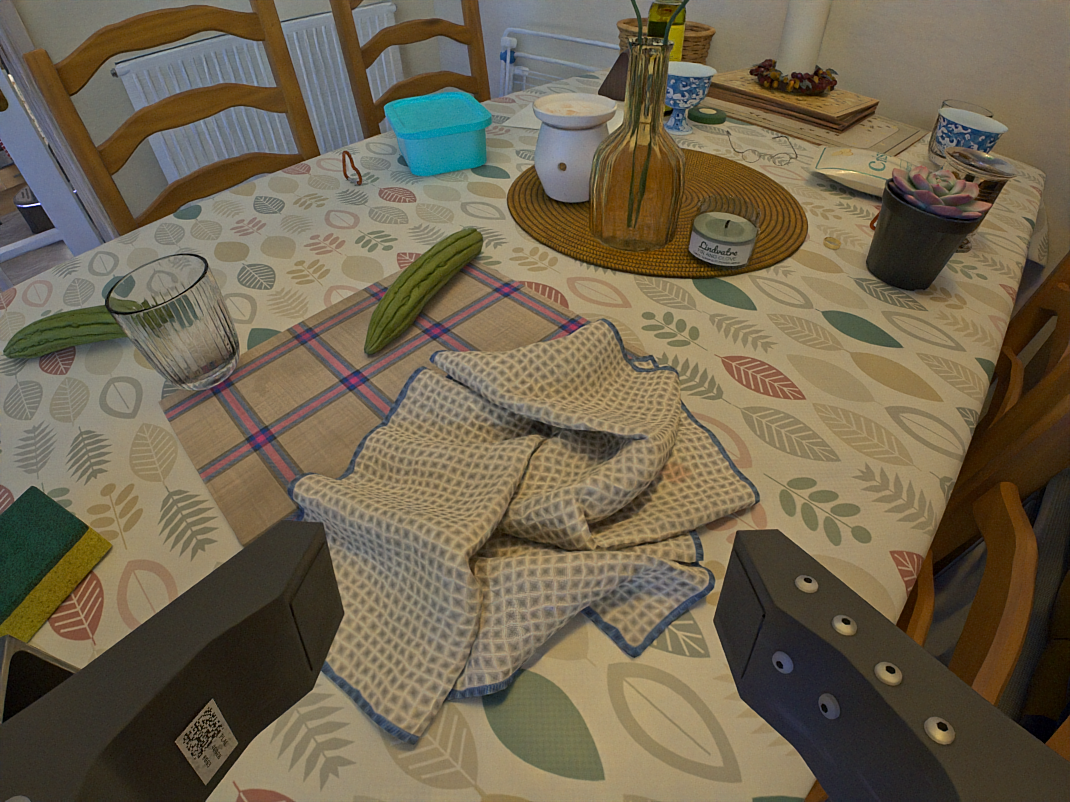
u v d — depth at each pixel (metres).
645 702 0.243
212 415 0.380
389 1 1.561
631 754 0.226
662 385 0.369
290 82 0.834
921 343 0.425
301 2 1.445
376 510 0.274
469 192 0.643
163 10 0.666
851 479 0.329
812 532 0.303
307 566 0.090
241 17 0.738
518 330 0.440
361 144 0.785
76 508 0.325
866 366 0.407
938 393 0.381
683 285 0.490
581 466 0.319
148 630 0.070
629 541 0.277
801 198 0.629
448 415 0.357
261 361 0.422
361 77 1.067
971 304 0.466
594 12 1.303
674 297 0.476
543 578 0.249
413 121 0.675
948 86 0.829
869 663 0.067
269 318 0.471
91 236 1.285
